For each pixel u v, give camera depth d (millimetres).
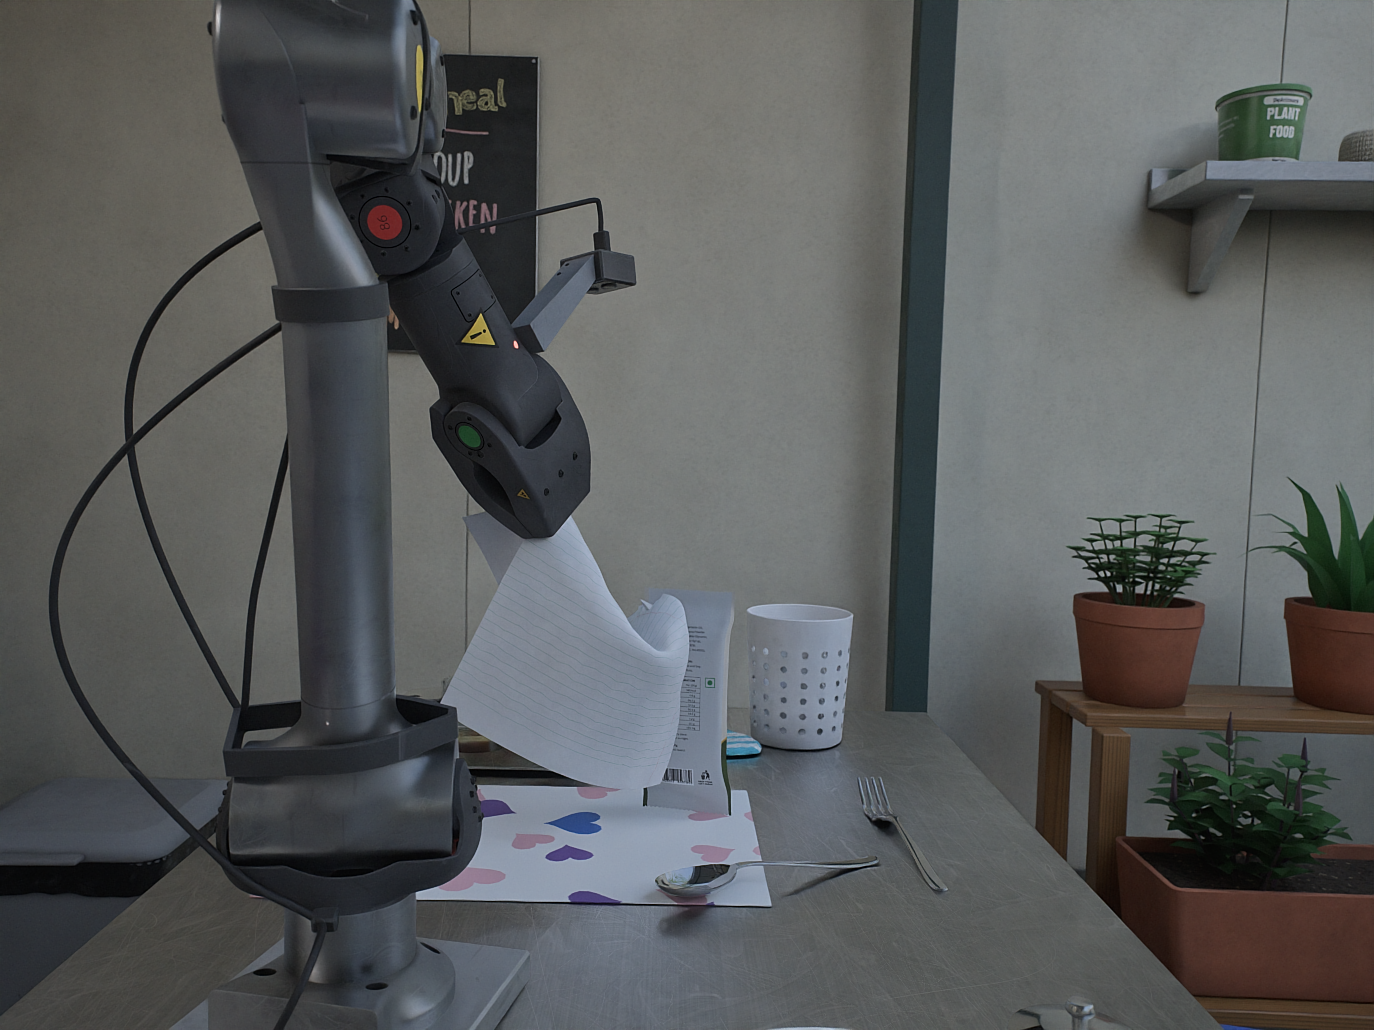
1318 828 1280
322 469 484
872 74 1854
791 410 1897
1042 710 1747
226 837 531
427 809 532
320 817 523
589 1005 599
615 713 814
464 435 743
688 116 1859
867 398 1895
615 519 1911
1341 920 1334
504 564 878
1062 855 1736
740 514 1910
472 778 563
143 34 1849
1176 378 1893
